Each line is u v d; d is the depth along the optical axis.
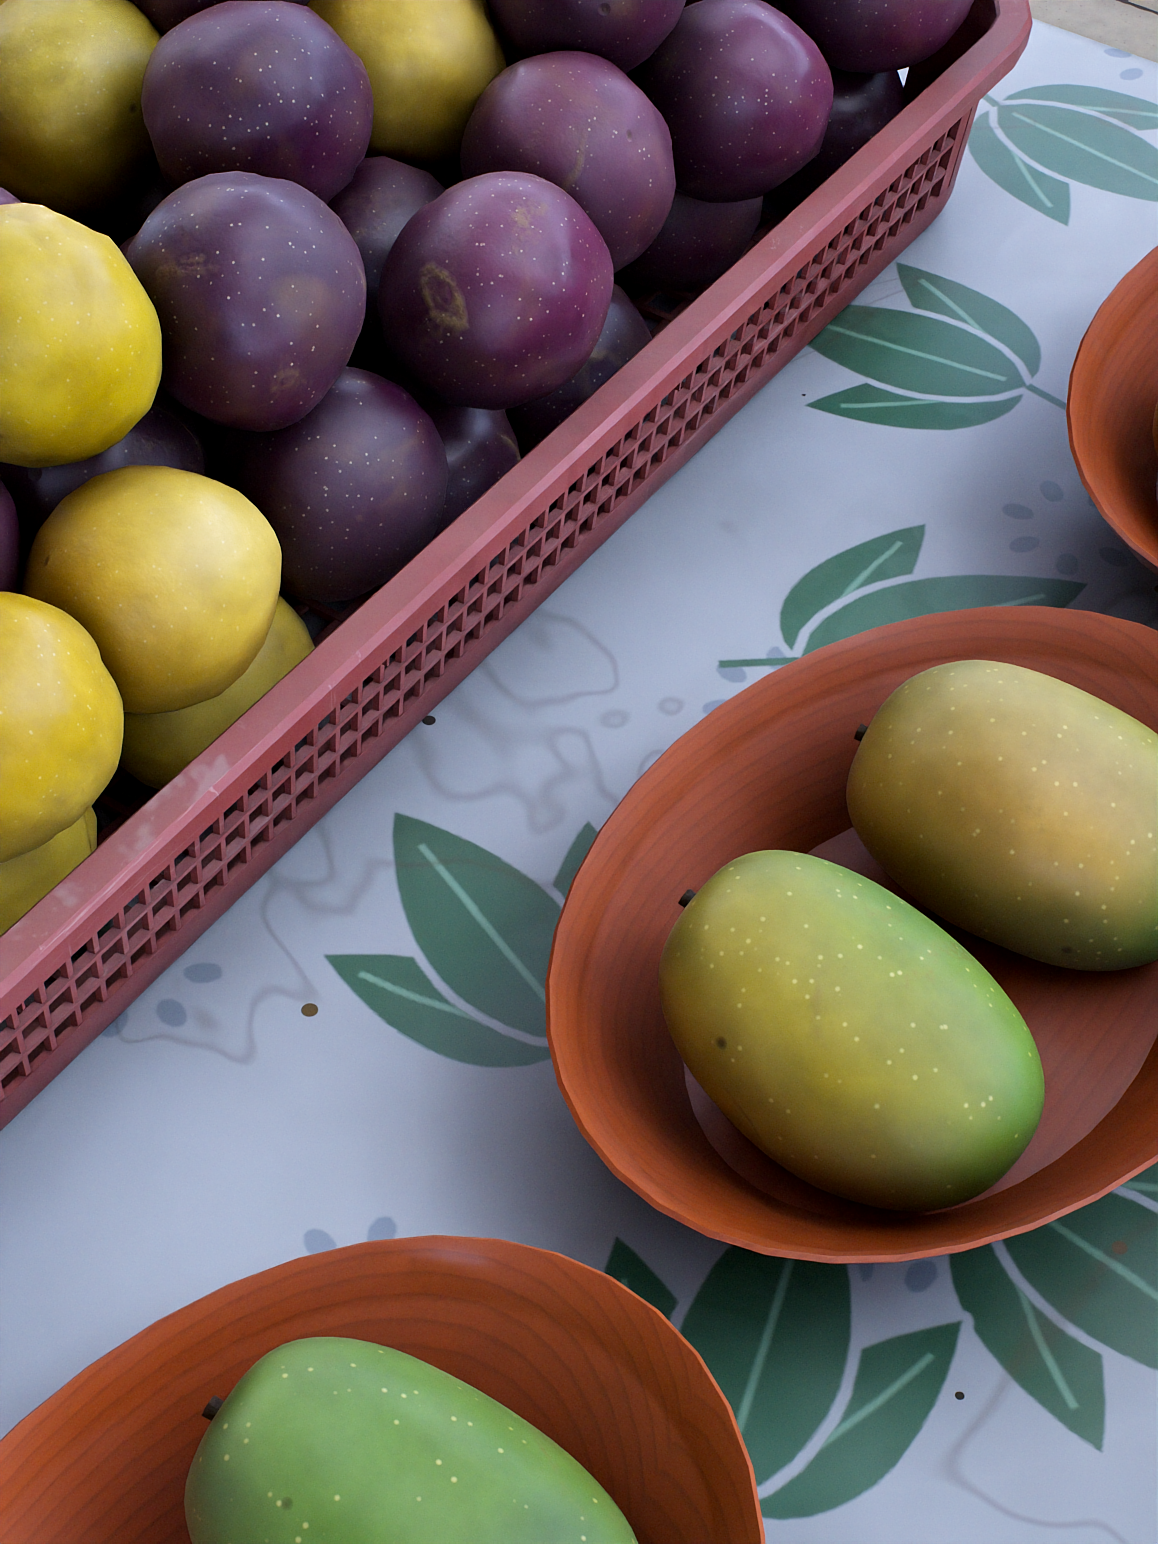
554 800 0.755
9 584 0.675
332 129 0.745
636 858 0.699
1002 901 0.681
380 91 0.785
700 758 0.717
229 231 0.675
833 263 0.870
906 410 0.872
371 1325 0.607
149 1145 0.675
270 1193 0.665
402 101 0.787
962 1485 0.612
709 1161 0.661
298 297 0.680
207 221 0.676
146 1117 0.681
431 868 0.738
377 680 0.731
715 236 0.876
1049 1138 0.673
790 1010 0.632
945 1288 0.647
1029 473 0.851
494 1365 0.607
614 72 0.777
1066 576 0.819
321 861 0.739
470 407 0.779
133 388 0.661
